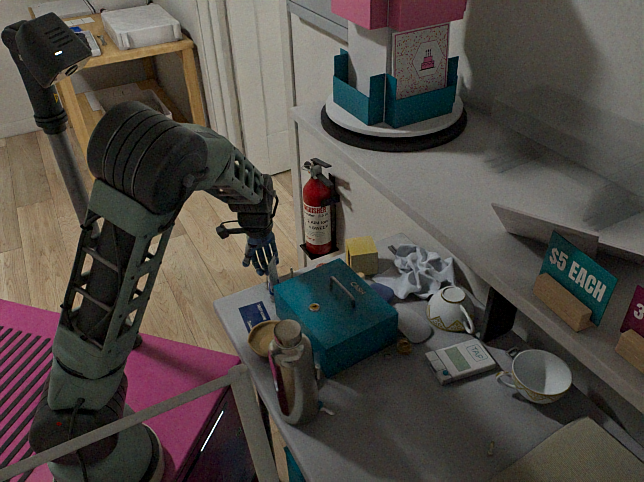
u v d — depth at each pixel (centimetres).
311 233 178.1
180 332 215.0
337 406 98.1
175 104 356.6
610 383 55.0
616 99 77.8
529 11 86.3
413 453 90.3
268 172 305.5
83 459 86.9
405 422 95.0
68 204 291.7
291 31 166.2
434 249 132.7
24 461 30.6
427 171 86.2
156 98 311.6
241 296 121.8
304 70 166.6
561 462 86.7
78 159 331.6
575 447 88.0
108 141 63.4
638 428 93.0
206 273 243.0
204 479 114.7
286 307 109.2
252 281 237.8
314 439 92.9
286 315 111.0
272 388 101.6
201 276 241.5
